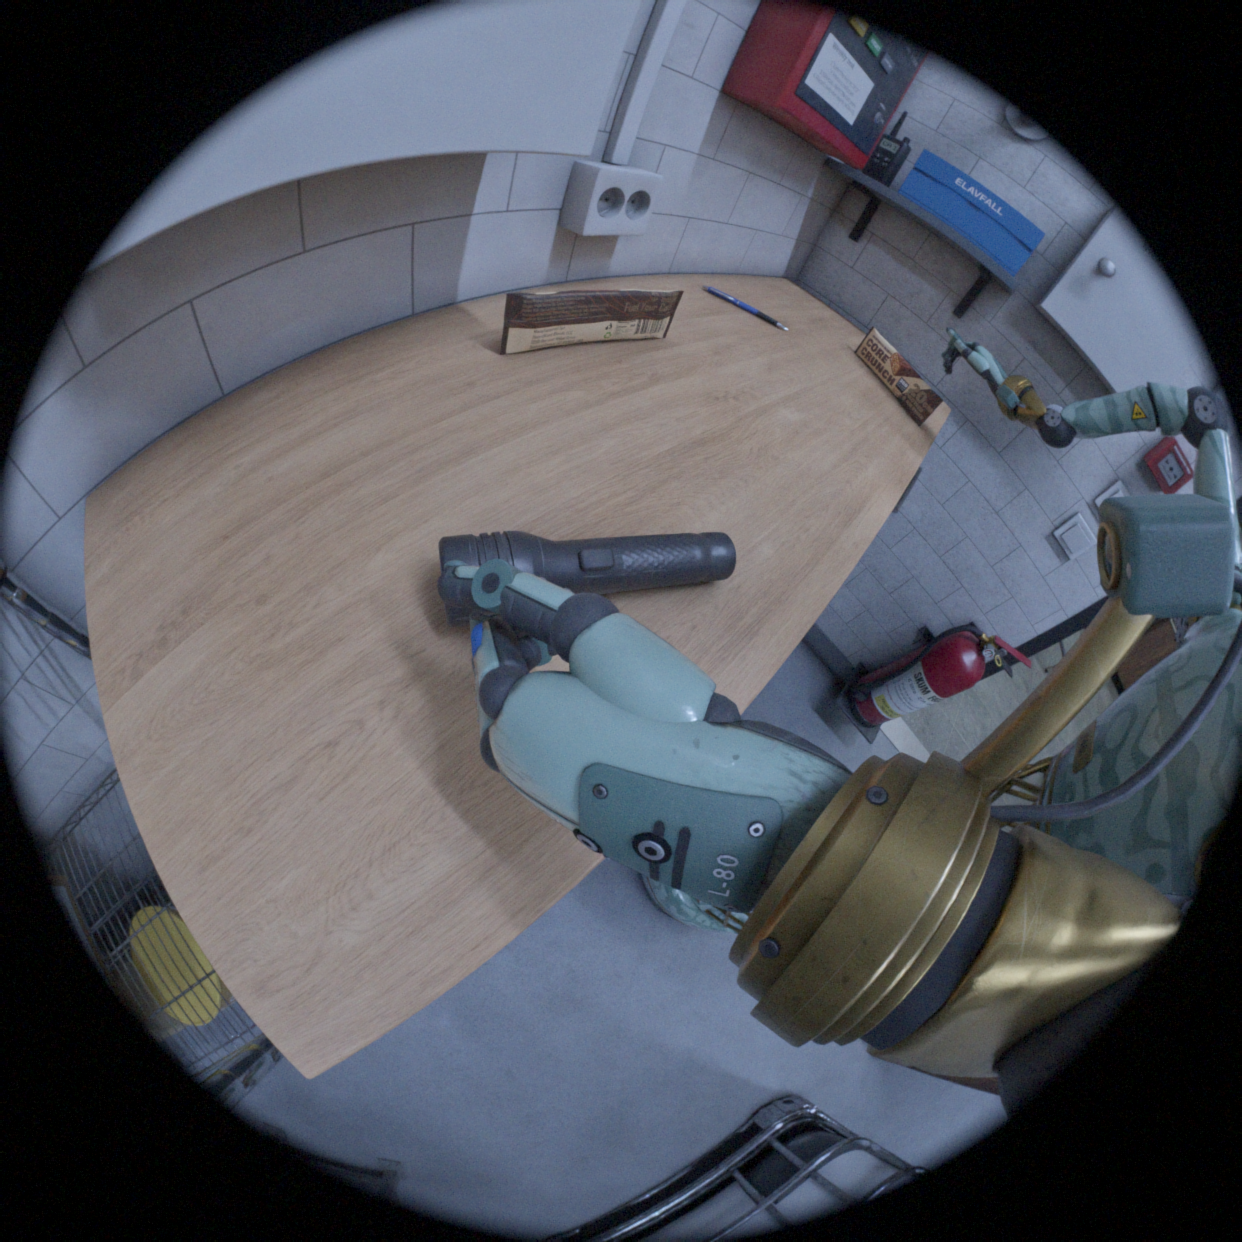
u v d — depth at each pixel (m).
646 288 0.469
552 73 0.111
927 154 0.303
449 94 0.098
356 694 0.184
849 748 1.279
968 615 0.903
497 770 0.106
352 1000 0.116
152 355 0.150
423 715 0.190
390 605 0.208
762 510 0.314
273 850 0.137
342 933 0.131
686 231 0.460
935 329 0.612
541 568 0.197
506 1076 0.614
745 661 0.250
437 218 0.255
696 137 0.306
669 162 0.330
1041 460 0.582
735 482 0.320
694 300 0.488
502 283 0.372
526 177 0.267
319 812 0.154
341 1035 0.103
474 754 0.189
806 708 1.304
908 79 0.192
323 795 0.158
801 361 0.482
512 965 0.779
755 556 0.290
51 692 0.176
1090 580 0.590
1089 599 0.607
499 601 0.112
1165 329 0.188
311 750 0.165
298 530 0.210
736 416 0.365
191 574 0.175
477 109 0.115
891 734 1.345
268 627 0.182
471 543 0.188
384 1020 0.116
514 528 0.249
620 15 0.080
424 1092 0.527
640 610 0.247
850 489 0.367
